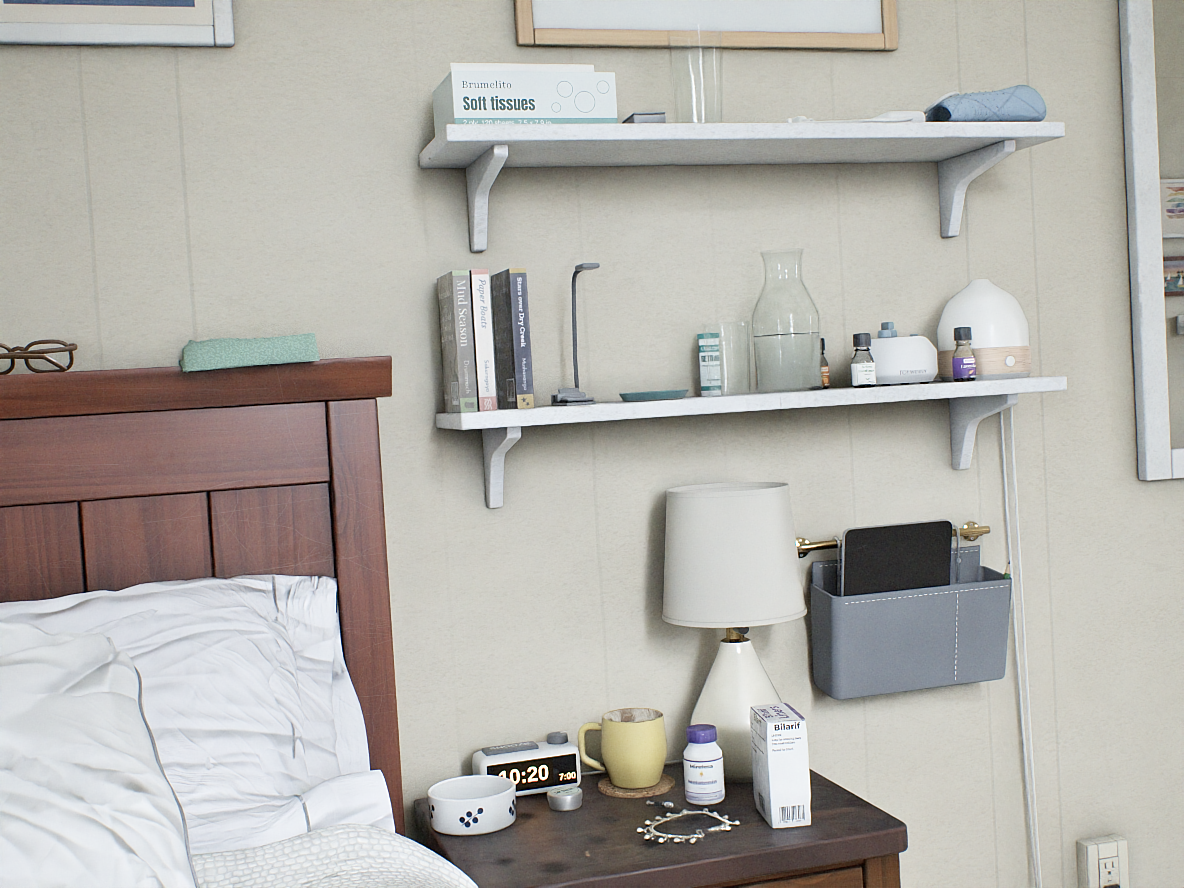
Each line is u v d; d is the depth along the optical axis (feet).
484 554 6.151
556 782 5.930
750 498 5.840
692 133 5.678
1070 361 6.959
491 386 5.703
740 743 5.920
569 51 6.202
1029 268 6.880
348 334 5.962
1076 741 7.024
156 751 4.056
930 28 6.696
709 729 5.682
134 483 5.425
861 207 6.618
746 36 6.378
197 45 5.735
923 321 6.725
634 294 6.314
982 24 6.774
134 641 5.005
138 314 5.722
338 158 5.931
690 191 6.377
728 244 6.435
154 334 5.741
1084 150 6.951
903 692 6.745
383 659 5.693
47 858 3.387
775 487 6.223
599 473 6.290
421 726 6.092
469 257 6.099
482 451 6.137
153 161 5.723
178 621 5.111
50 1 5.556
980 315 6.282
